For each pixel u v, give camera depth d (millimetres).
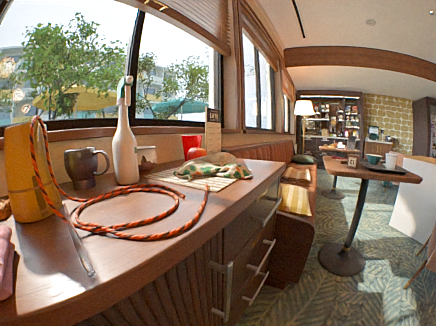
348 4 997
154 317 157
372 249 860
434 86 1023
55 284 66
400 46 1158
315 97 3956
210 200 286
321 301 592
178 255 165
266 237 611
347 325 362
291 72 3061
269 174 465
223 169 438
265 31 1753
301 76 3208
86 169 296
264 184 410
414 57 1102
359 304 455
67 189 295
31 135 111
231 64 1135
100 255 124
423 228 601
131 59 576
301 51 2557
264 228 558
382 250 794
